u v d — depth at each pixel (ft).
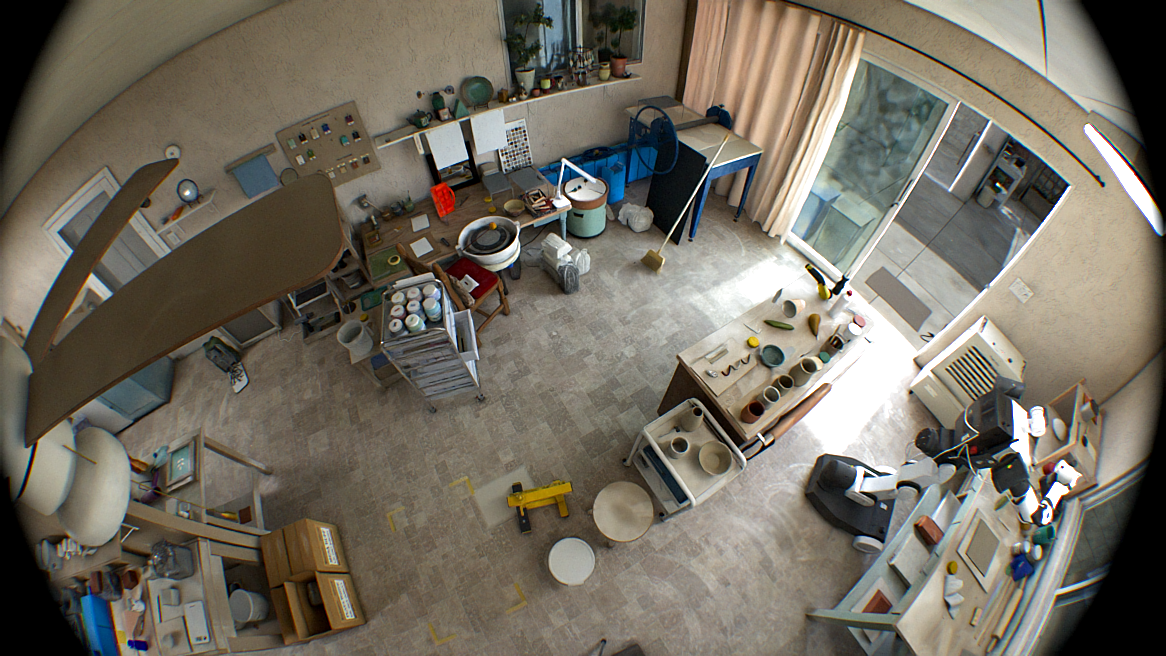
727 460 5.101
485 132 9.781
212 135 6.243
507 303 9.734
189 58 4.757
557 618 5.648
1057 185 12.294
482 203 10.680
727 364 5.745
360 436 7.899
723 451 5.204
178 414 7.957
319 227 0.851
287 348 9.485
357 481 7.230
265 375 8.905
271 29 5.551
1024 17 0.440
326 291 9.873
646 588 5.936
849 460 6.609
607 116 12.304
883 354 8.762
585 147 12.861
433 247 9.518
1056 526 2.726
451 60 8.441
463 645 5.288
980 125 15.990
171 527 3.493
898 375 8.317
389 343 6.366
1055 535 2.632
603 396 8.485
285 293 0.771
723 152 9.785
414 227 10.071
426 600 5.786
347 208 9.834
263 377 8.863
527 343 9.450
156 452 4.883
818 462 6.845
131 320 0.668
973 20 1.557
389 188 10.169
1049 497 2.254
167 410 8.002
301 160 8.021
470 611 5.702
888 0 5.152
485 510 6.940
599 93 11.446
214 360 8.469
